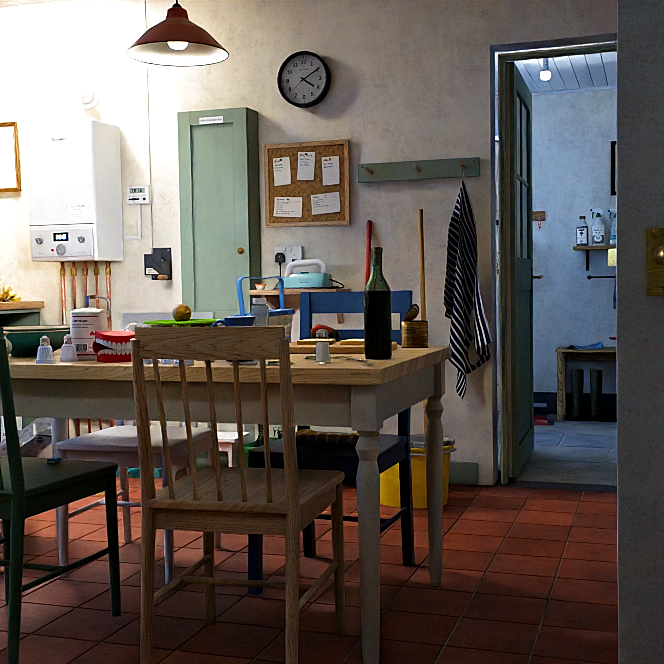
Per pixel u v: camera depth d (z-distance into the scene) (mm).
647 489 1219
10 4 5272
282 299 3200
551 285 6986
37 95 5258
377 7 4634
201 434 3370
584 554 3402
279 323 3090
